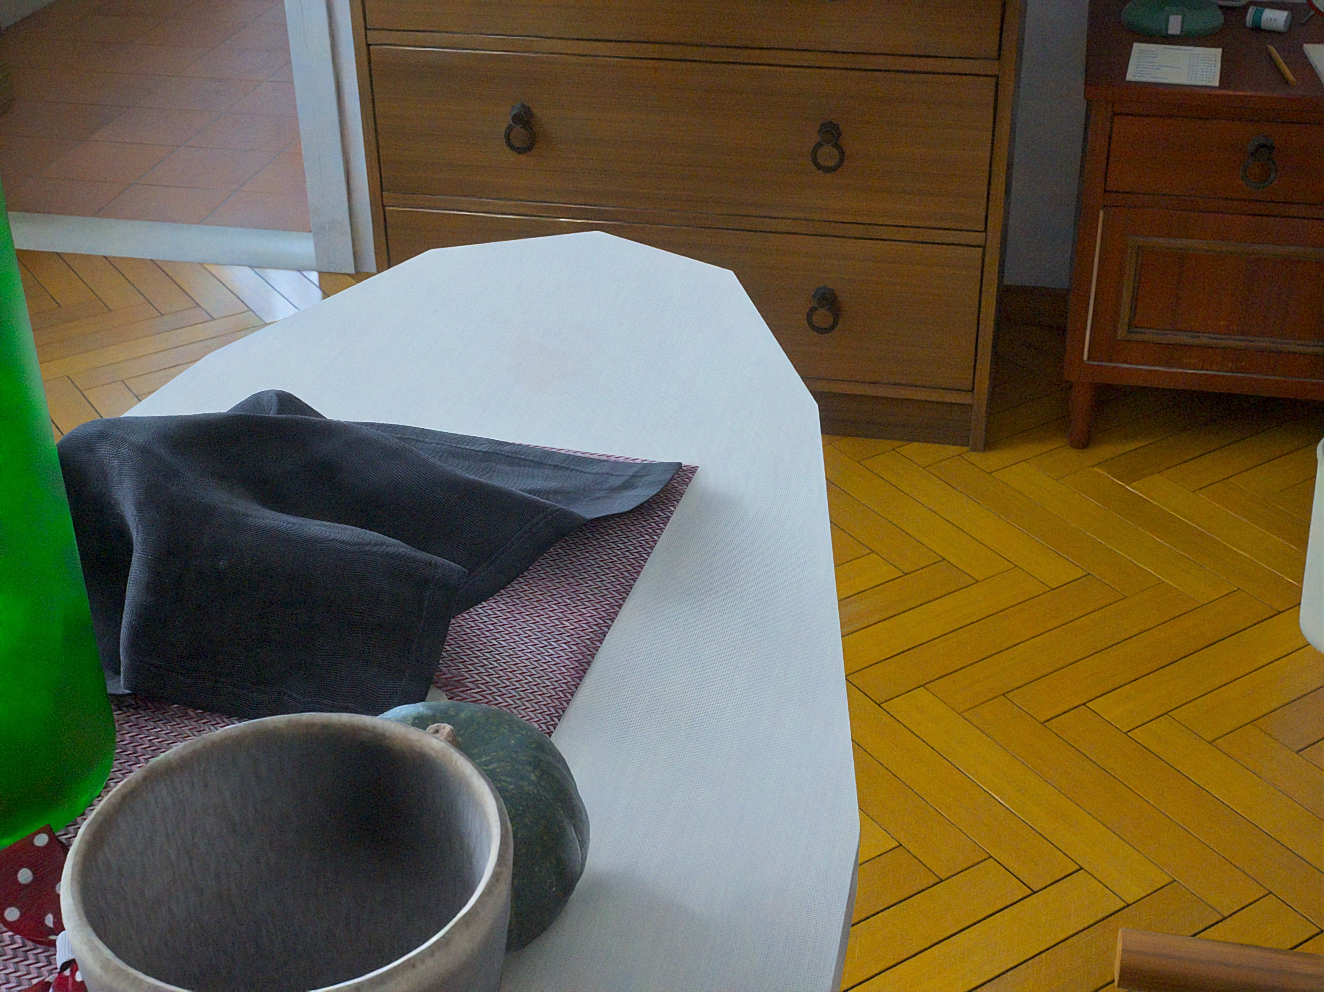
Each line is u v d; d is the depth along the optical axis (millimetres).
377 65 2306
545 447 674
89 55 3973
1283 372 2275
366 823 397
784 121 2232
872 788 1820
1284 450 2399
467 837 379
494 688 547
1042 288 2706
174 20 4198
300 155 3414
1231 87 2119
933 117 2191
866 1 2139
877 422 2426
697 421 691
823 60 2185
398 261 2441
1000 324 2742
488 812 363
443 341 754
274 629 542
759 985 443
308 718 388
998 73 2150
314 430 608
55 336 2749
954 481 2341
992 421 2479
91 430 571
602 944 455
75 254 3020
